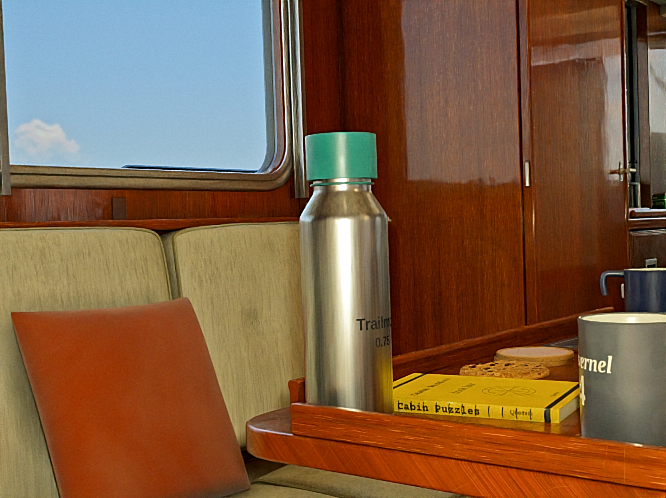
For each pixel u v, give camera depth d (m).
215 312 1.757
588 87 2.250
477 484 0.662
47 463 1.419
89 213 1.693
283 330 1.879
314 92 2.210
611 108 2.365
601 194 2.308
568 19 2.161
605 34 2.337
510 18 2.009
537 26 2.032
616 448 0.600
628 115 4.027
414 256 2.189
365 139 0.803
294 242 1.948
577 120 2.197
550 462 0.630
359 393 0.794
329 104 2.256
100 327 1.421
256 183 2.044
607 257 2.335
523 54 2.002
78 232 1.532
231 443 1.528
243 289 1.813
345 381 0.793
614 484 0.602
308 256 0.806
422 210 2.170
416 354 1.057
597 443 0.608
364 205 0.800
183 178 1.869
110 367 1.394
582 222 2.215
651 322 0.650
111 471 1.328
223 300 1.773
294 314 1.910
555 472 0.628
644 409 0.651
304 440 0.763
